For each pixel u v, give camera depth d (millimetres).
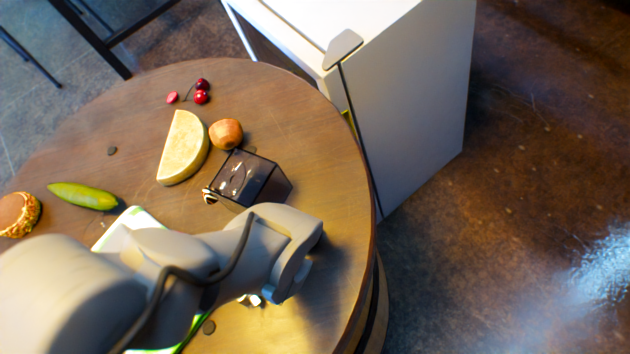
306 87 755
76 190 715
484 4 1984
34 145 2222
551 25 1842
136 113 821
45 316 212
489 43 1871
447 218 1544
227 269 325
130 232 306
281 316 574
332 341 544
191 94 812
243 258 372
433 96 1206
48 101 2366
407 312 1423
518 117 1671
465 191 1577
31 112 2354
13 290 226
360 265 583
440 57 1093
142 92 846
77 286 222
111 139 803
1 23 2858
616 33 1751
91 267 239
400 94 1086
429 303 1421
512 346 1309
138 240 293
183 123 739
